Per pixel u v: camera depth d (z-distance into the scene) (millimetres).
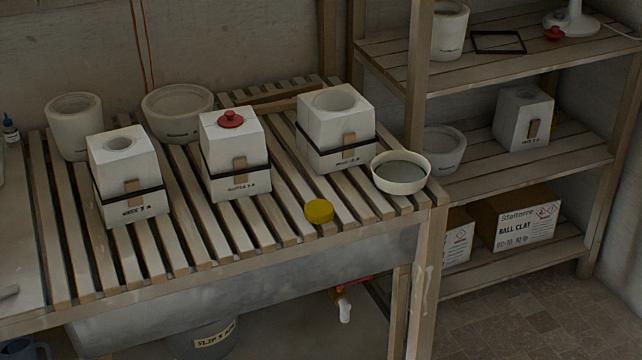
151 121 1779
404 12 2148
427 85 1836
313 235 1523
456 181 2143
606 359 2244
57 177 1701
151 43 1896
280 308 2197
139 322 1522
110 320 1485
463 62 1940
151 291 1442
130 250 1483
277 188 1652
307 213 1539
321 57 2071
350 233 1570
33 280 1414
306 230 1527
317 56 2114
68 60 1836
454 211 2364
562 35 2017
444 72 1897
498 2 2262
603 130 2341
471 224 2322
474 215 2514
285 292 1648
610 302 2444
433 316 1840
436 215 1637
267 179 1619
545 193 2437
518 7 2244
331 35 2024
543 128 2251
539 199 2410
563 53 1975
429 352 1920
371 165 1636
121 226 1547
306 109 1673
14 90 1824
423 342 1885
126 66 1904
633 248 2339
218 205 1603
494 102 2489
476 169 2192
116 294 1405
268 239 1505
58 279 1415
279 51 2056
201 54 1968
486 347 2291
